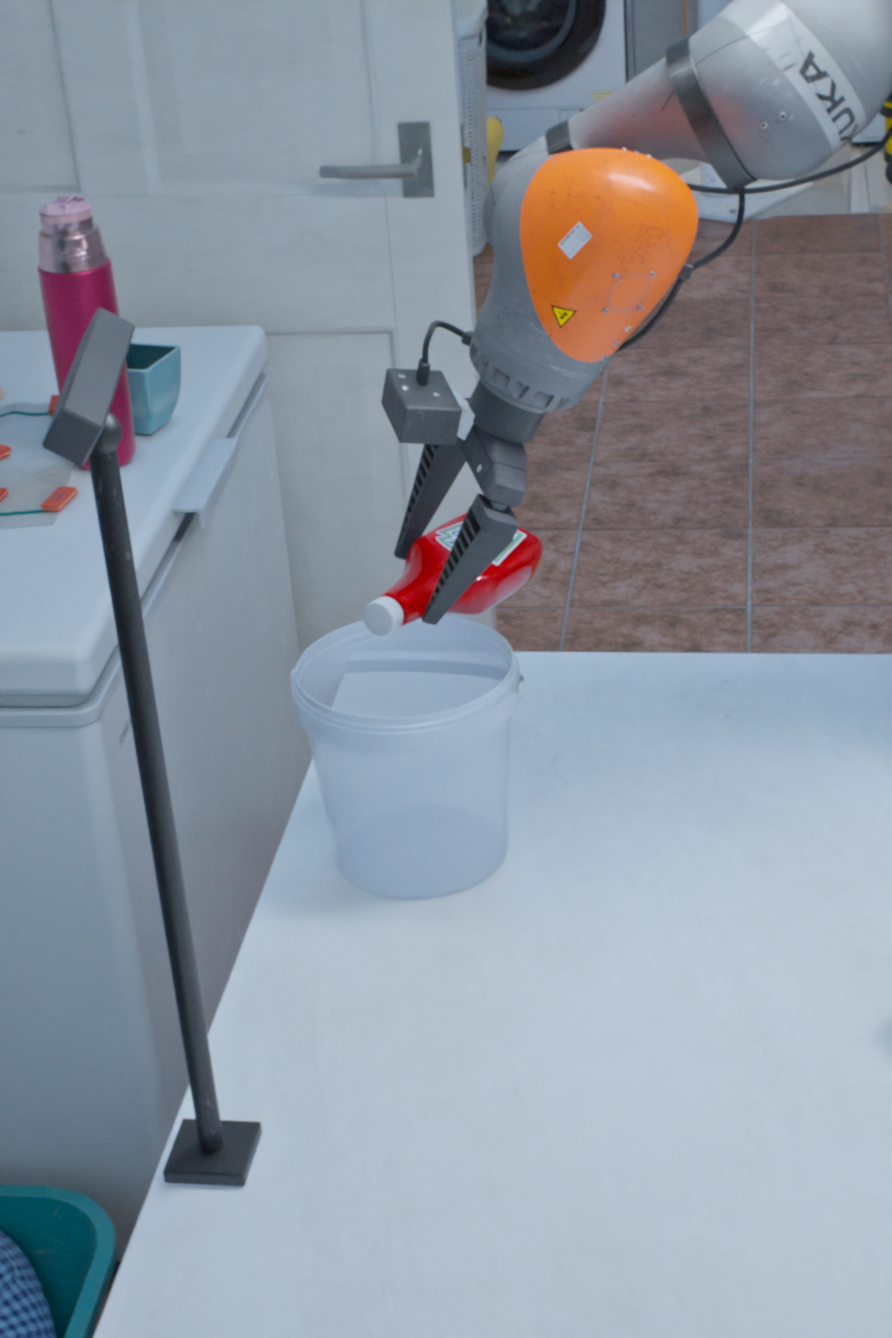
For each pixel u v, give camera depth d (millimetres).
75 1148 2476
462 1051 1704
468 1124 1629
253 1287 1498
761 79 1591
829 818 1952
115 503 1349
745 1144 1589
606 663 2228
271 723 2983
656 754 2067
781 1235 1506
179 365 2620
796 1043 1684
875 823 1940
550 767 2060
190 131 2925
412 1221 1543
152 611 2392
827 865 1889
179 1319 1477
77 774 2222
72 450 1248
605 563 4148
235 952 2779
